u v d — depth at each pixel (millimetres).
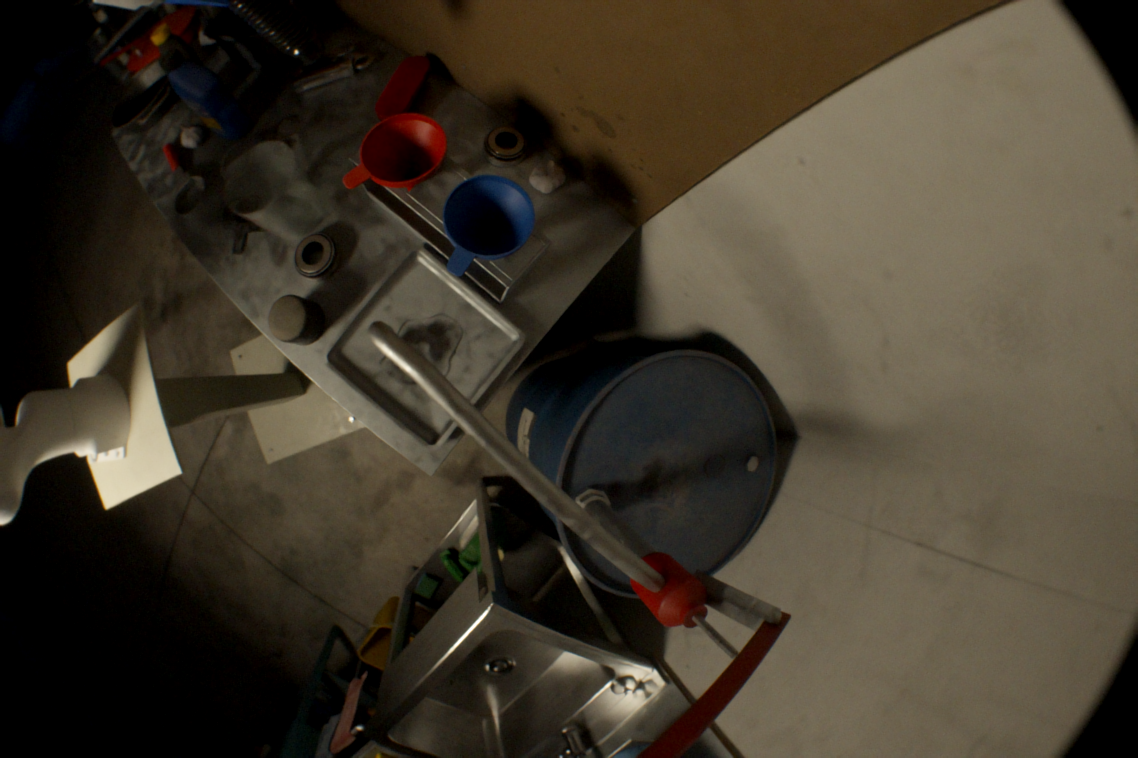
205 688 950
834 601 507
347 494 1293
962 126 128
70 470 699
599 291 1031
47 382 609
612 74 345
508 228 439
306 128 443
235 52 314
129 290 887
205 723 883
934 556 381
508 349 560
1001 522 285
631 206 574
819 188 319
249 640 1109
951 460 434
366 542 1316
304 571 1229
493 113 538
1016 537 241
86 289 744
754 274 534
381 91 476
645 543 449
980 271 209
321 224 472
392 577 1349
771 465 775
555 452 694
